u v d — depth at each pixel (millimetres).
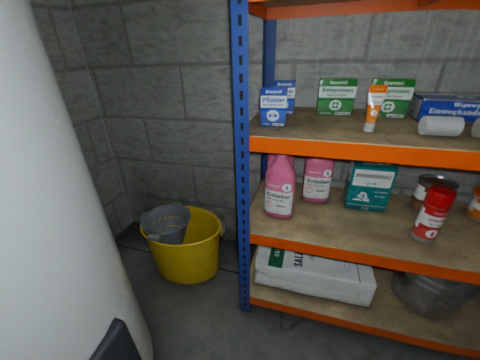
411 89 674
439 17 672
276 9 775
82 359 455
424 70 741
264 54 841
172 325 943
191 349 864
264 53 839
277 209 815
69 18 988
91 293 468
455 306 769
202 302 1027
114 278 560
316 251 730
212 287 1091
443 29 682
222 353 849
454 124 540
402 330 798
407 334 786
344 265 892
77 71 1053
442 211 645
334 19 747
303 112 816
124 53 1009
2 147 299
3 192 304
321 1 697
